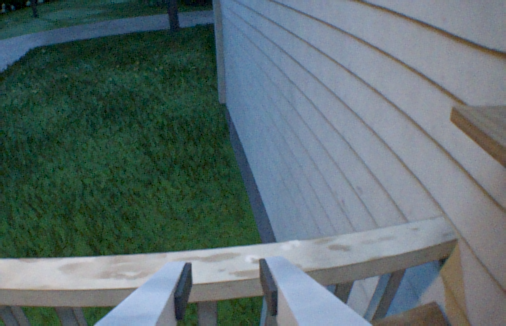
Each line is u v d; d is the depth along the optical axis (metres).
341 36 0.930
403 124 0.675
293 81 1.438
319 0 1.029
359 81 0.869
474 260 0.433
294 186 1.595
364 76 0.823
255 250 0.558
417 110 0.605
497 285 0.376
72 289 0.527
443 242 0.488
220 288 0.520
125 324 0.069
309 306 0.069
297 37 1.324
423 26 0.528
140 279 0.534
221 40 3.496
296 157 1.514
